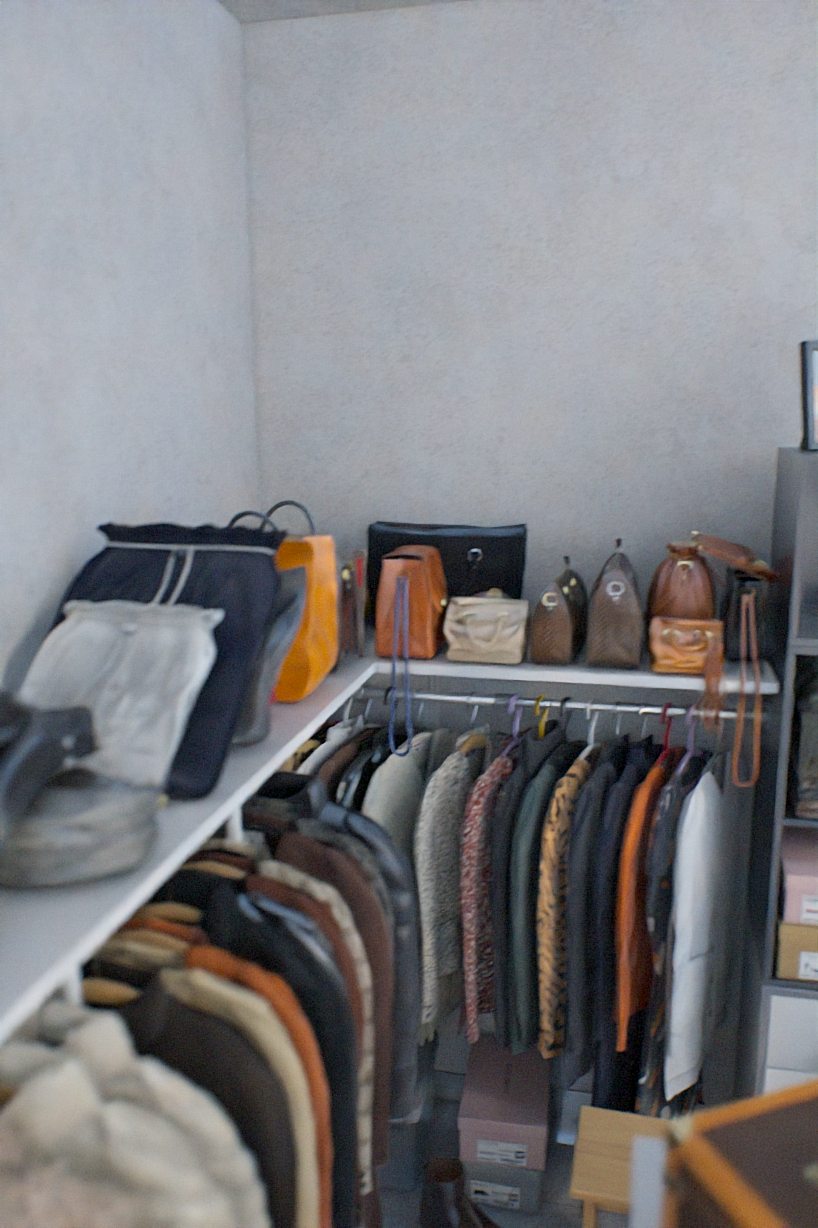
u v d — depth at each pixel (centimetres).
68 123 162.7
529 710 245.7
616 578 198.1
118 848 112.1
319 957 149.4
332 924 155.6
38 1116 102.6
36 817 108.3
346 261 233.8
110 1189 105.5
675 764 217.7
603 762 212.0
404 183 227.2
